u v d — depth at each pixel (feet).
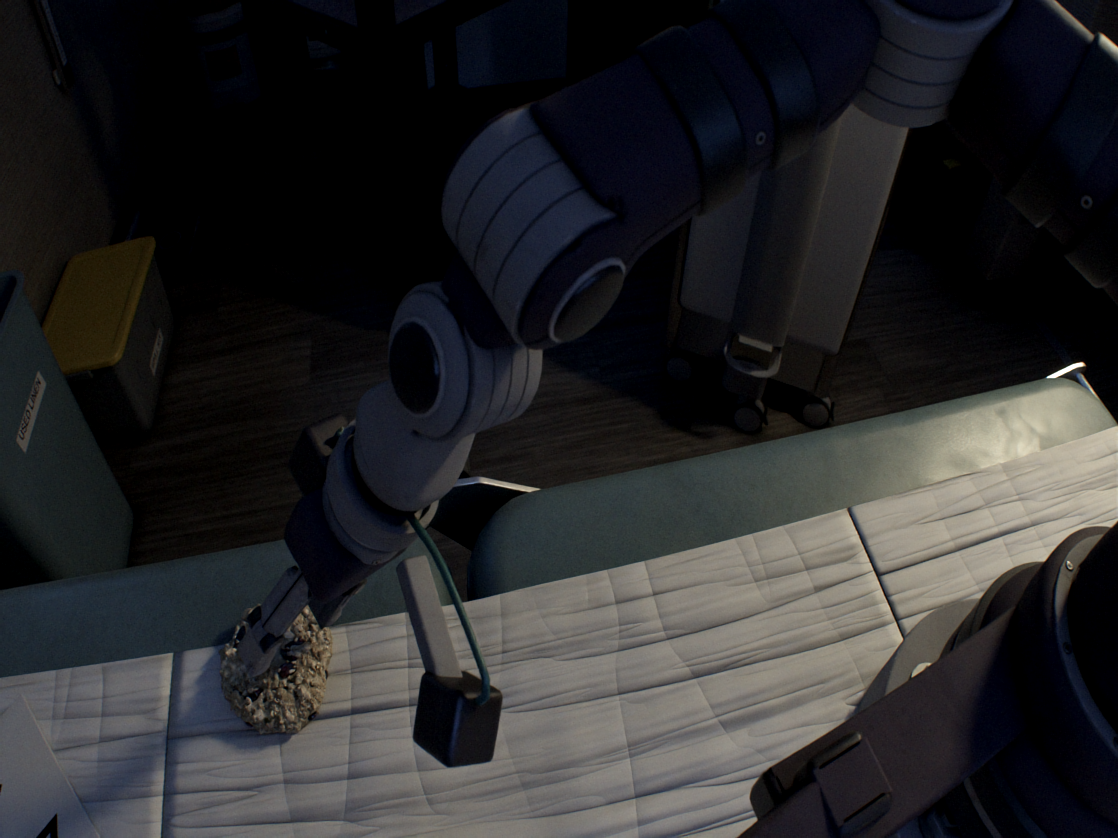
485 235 0.593
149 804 1.071
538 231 0.566
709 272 4.221
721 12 0.594
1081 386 1.717
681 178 0.589
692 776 1.137
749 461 1.545
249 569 1.369
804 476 1.519
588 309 0.609
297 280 6.041
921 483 1.505
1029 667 0.761
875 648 1.265
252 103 7.849
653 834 1.081
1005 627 0.834
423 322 0.662
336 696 1.211
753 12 0.583
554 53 7.340
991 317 5.925
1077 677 0.697
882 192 3.442
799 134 0.600
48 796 1.047
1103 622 0.669
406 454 0.741
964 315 5.922
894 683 1.064
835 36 0.571
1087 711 0.673
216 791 1.096
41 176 4.755
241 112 7.820
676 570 1.372
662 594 1.341
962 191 5.960
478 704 0.753
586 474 4.845
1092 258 0.549
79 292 4.833
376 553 0.867
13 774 1.062
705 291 4.322
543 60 7.368
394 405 0.730
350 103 7.989
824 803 0.659
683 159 0.583
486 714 0.772
